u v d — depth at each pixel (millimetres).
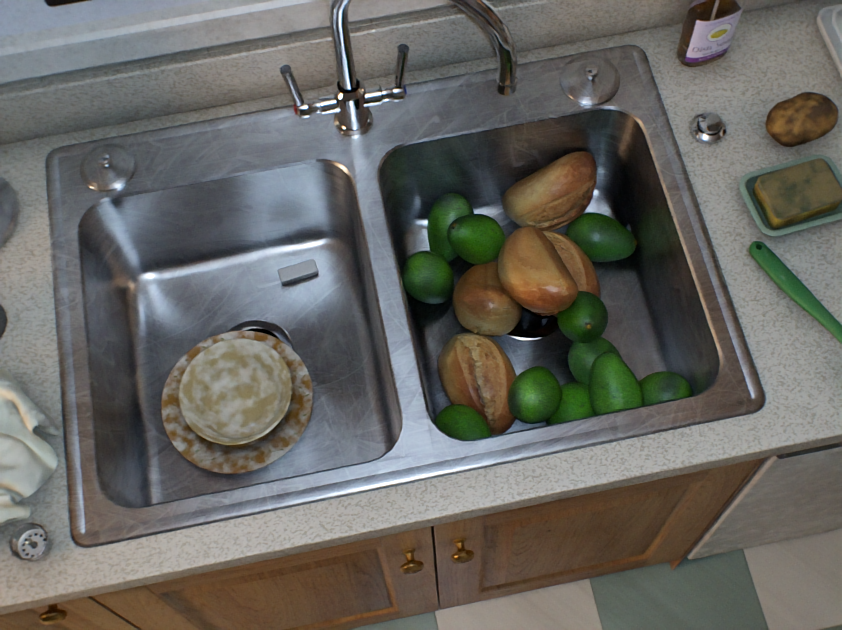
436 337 1596
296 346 1597
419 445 1331
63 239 1459
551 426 1337
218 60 1458
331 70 1522
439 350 1587
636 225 1607
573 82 1536
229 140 1517
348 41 1361
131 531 1293
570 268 1554
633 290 1618
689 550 2018
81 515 1303
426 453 1326
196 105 1532
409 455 1326
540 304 1442
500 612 2145
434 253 1558
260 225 1607
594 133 1574
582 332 1467
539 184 1578
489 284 1516
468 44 1532
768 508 1791
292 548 1292
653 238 1543
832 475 1669
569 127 1550
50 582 1274
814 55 1558
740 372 1360
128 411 1508
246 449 1523
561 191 1570
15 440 1302
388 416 1531
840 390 1350
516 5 1481
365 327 1600
